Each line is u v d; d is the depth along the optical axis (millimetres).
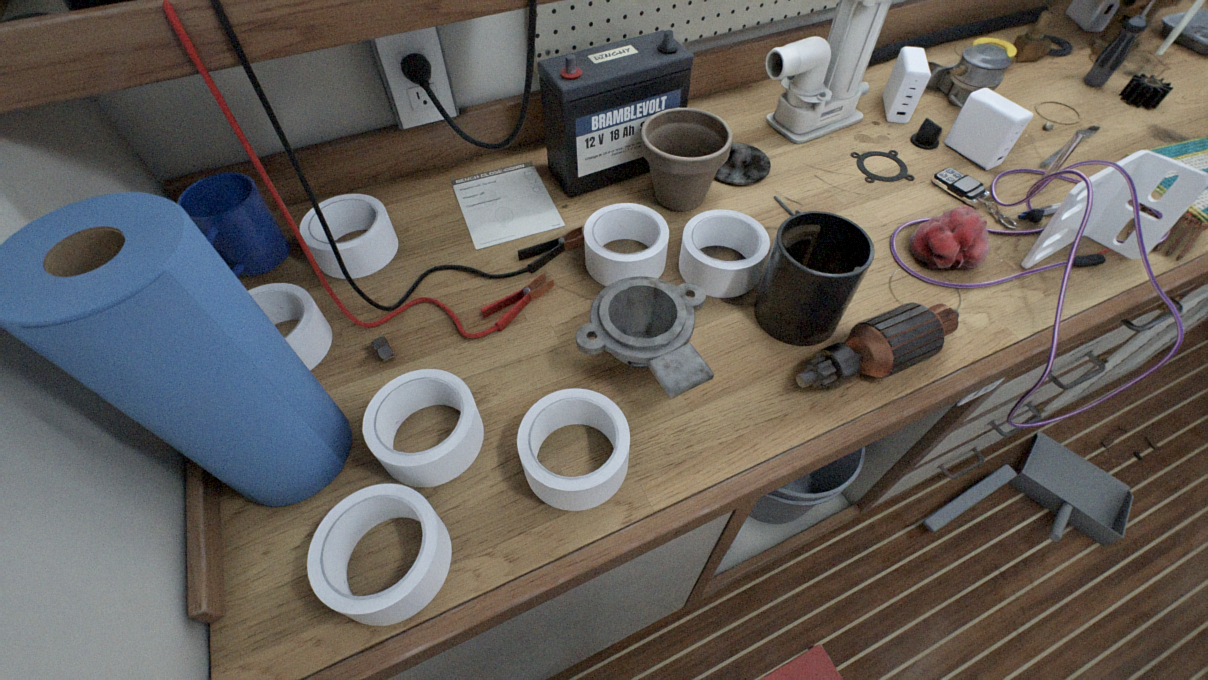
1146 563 1332
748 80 932
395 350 611
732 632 1247
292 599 459
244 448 423
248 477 453
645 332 602
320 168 734
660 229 655
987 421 1067
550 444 543
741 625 1255
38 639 304
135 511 419
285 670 429
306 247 556
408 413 558
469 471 526
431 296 658
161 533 439
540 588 464
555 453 537
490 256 697
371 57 679
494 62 748
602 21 745
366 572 472
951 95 890
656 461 532
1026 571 1322
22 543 316
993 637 1239
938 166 804
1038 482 1387
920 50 842
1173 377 1648
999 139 761
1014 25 1051
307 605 457
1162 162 619
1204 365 1673
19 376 358
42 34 371
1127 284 665
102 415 422
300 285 669
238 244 635
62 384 393
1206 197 743
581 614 790
